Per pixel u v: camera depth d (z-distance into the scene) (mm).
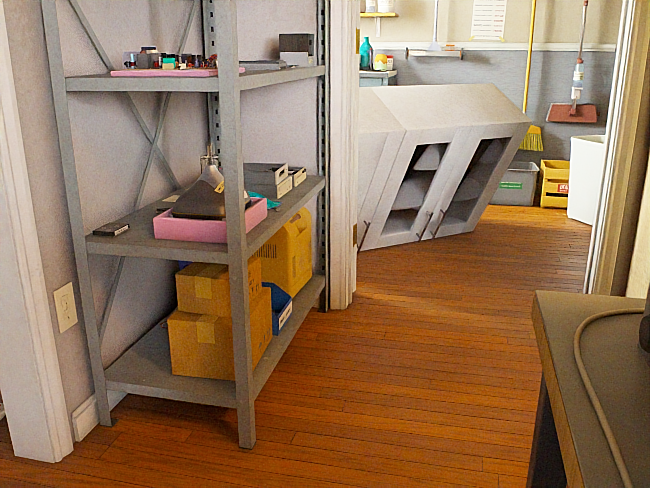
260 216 1645
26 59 1317
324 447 1579
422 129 2623
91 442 1597
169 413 1727
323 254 2344
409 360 2020
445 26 4053
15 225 1313
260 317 1703
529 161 4204
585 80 3956
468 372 1943
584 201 3538
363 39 4085
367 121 2563
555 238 3305
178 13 1997
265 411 1738
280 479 1461
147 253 1457
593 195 3464
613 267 2109
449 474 1475
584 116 3992
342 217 2291
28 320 1387
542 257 3005
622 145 1984
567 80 3982
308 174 2280
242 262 1403
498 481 1452
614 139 1993
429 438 1614
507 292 2577
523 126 2917
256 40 2165
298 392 1834
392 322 2301
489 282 2687
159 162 1950
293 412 1733
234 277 1418
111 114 1661
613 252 2094
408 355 2053
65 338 1529
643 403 366
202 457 1540
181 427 1663
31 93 1342
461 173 2983
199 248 1435
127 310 1820
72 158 1418
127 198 1776
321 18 2067
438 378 1909
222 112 1296
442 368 1969
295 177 2059
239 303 1437
